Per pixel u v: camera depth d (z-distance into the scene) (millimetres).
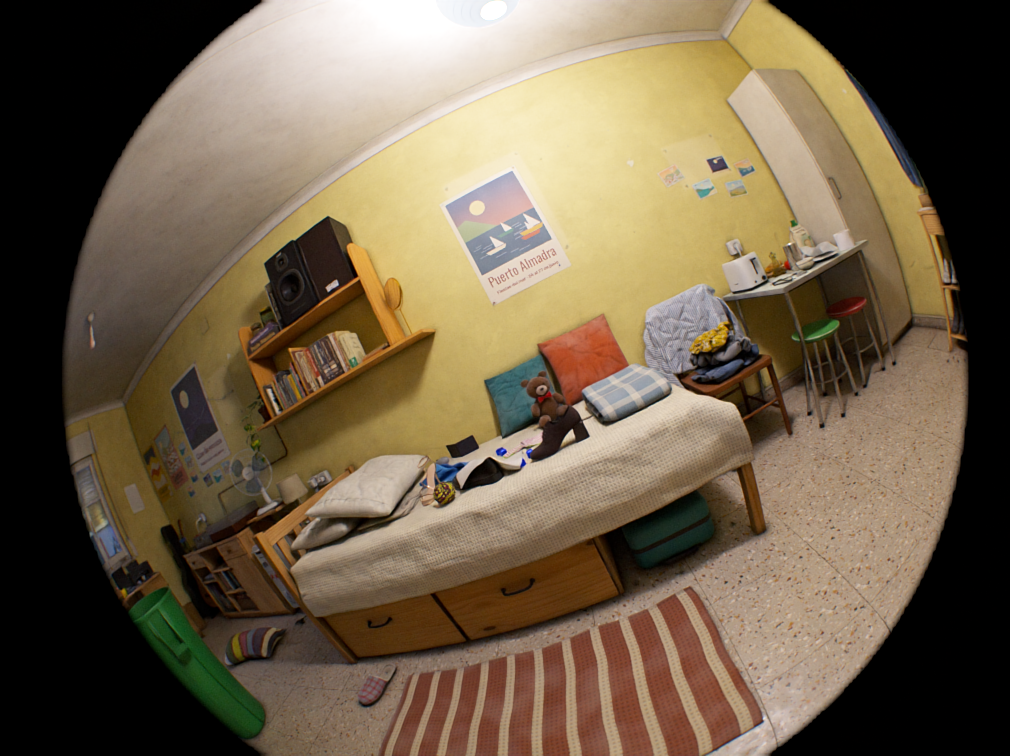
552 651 1033
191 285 1970
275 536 1334
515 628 1213
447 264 1980
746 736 374
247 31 524
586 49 1673
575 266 1934
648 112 1762
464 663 1131
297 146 1510
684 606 957
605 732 624
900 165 757
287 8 551
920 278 1116
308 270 1812
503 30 1323
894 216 1153
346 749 701
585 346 1844
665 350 1807
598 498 1084
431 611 1228
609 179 1849
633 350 1973
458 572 1147
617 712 680
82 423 1520
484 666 1072
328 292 1825
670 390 1250
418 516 1277
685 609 942
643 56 1689
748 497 1052
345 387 2122
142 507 2187
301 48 871
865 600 490
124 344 1749
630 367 1531
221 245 1853
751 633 709
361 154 1894
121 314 1460
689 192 1820
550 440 1270
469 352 2039
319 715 915
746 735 378
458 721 826
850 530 767
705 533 1184
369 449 2165
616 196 1861
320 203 1976
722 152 1758
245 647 1433
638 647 892
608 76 1741
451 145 1880
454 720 834
